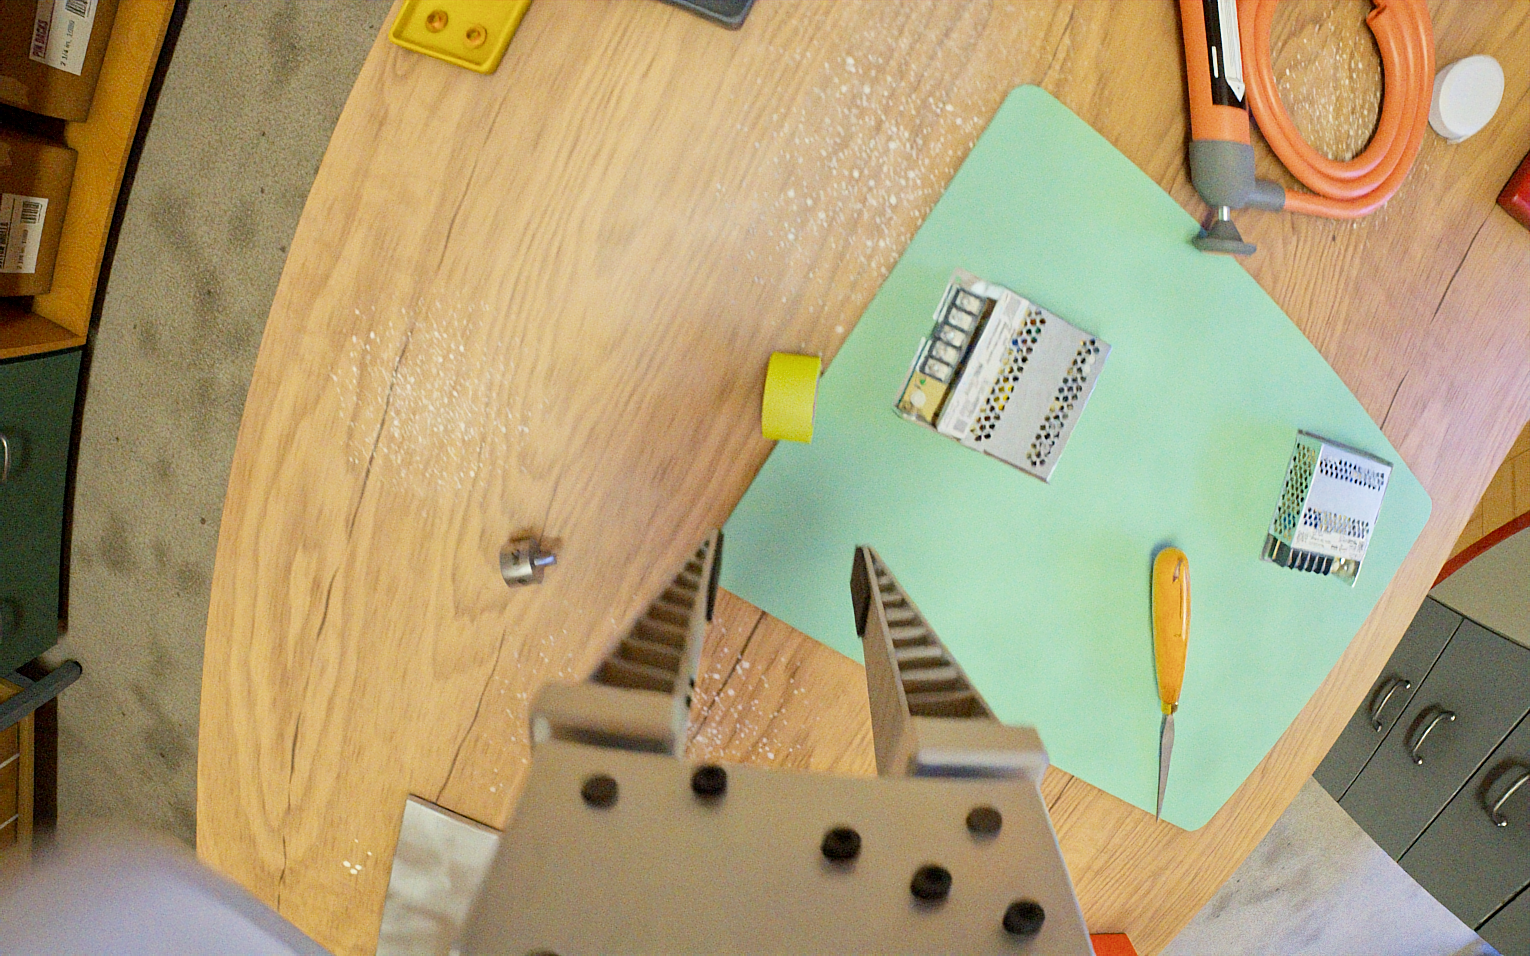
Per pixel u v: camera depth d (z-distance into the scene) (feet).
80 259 3.646
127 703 4.928
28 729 4.383
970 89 1.290
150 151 3.741
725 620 1.580
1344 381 1.464
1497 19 1.218
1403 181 1.322
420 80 1.251
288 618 1.561
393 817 1.727
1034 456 1.382
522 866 0.329
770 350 1.425
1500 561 3.633
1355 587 1.613
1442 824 3.364
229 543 1.505
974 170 1.325
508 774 1.685
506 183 1.320
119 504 4.429
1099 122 1.306
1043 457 1.383
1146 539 1.545
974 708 0.520
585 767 0.401
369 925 1.859
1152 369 1.439
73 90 3.226
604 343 1.412
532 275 1.371
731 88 1.284
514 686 1.615
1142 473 1.502
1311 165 1.258
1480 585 3.709
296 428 1.437
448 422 1.445
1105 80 1.280
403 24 1.191
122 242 3.900
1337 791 4.186
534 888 0.317
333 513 1.492
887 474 1.488
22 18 2.854
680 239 1.362
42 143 3.231
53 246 3.565
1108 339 1.420
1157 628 1.544
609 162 1.317
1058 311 1.403
